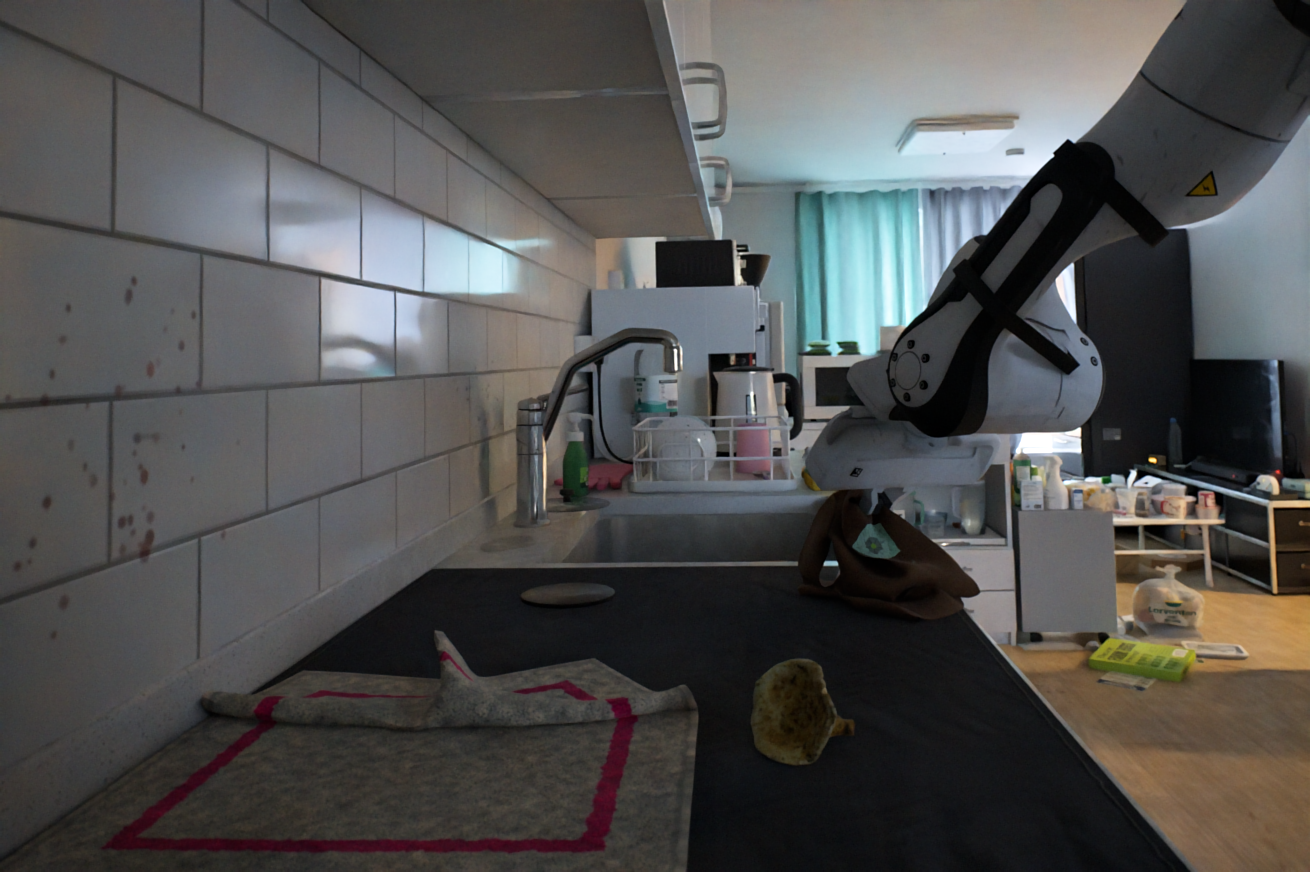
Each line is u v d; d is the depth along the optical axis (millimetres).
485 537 1402
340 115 965
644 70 1114
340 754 621
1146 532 5856
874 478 968
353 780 582
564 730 653
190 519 688
